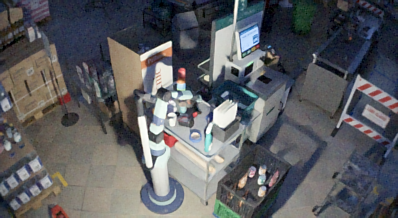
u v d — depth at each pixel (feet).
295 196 10.113
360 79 10.638
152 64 9.167
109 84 11.722
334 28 20.041
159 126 7.761
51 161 10.896
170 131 8.585
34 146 11.419
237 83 10.711
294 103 14.177
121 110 11.771
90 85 11.446
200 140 8.429
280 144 12.101
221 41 10.165
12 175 7.658
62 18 21.972
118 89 10.937
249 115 10.456
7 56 11.051
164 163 8.113
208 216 9.516
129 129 12.383
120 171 10.817
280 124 13.023
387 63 18.165
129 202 9.798
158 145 8.014
